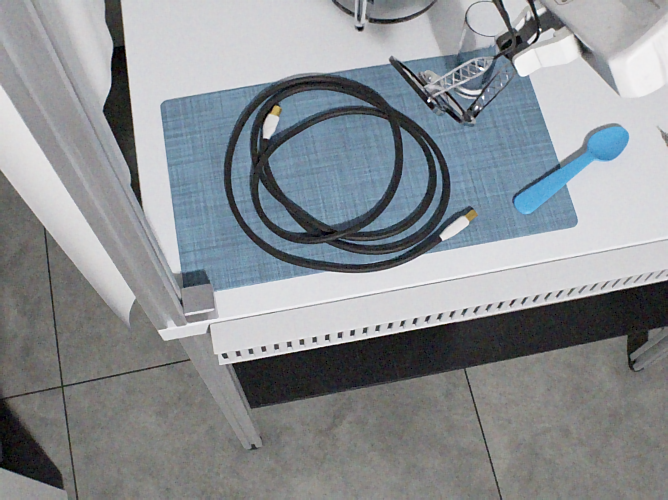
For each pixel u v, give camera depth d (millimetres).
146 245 589
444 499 1536
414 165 831
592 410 1598
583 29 554
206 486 1544
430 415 1596
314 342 805
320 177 825
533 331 1421
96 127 468
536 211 812
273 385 1385
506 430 1584
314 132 844
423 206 806
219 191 819
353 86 858
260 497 1537
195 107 855
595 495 1536
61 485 1541
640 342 1650
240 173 827
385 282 786
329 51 884
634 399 1606
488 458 1564
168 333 780
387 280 787
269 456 1566
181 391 1612
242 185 822
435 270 791
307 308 779
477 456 1566
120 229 569
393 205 814
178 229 804
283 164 831
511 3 911
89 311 1673
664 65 521
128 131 1830
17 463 1556
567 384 1618
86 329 1658
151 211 813
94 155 459
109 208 525
